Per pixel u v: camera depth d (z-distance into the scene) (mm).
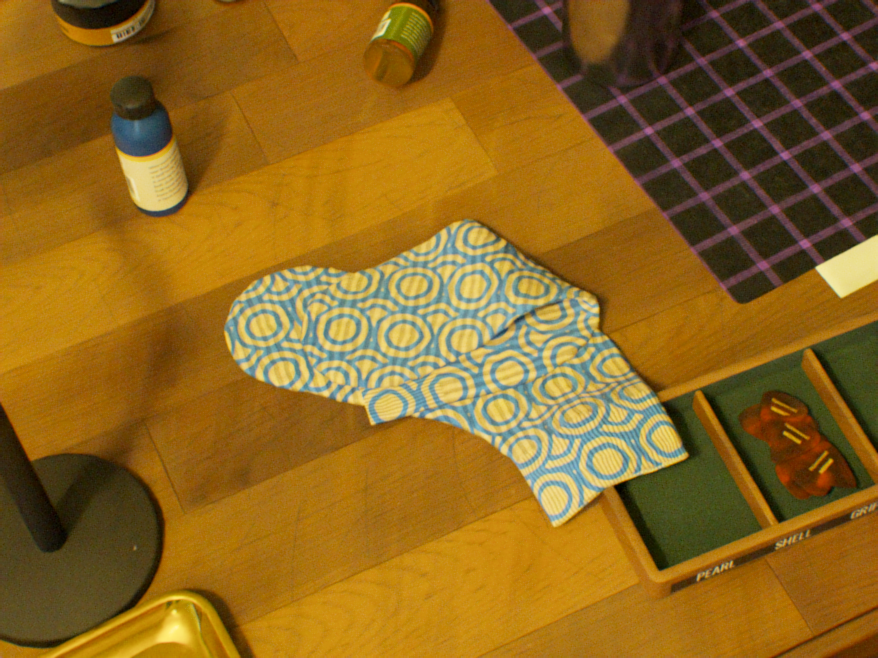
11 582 869
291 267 988
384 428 927
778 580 869
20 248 1003
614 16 998
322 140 1040
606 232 994
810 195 1000
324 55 1078
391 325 948
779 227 988
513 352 940
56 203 1021
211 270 989
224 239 1001
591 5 999
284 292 972
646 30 1010
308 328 950
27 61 1085
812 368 917
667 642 852
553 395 924
